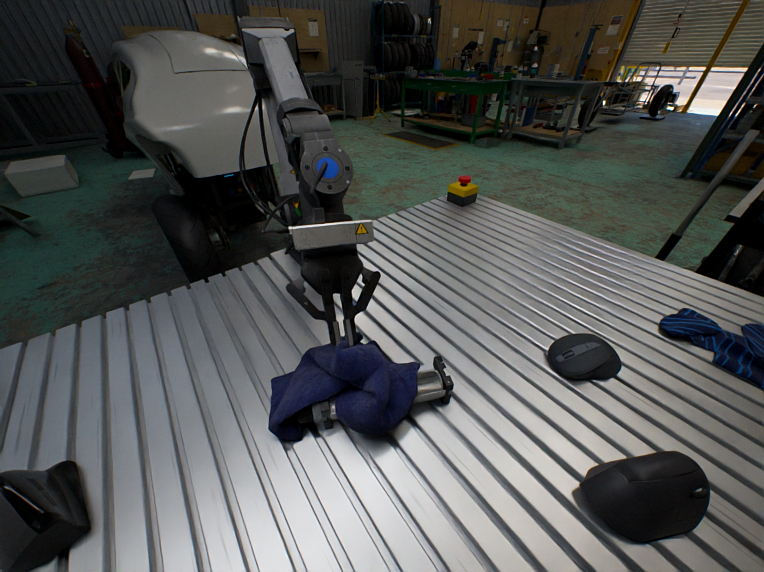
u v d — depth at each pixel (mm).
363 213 2945
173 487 333
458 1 8049
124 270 2194
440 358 413
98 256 2349
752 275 1184
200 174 1478
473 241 761
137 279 2104
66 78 4764
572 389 431
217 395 422
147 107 1307
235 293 621
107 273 2165
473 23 8669
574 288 607
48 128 4908
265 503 320
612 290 602
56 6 4383
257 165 1614
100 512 316
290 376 437
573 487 330
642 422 387
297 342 499
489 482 334
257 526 305
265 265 682
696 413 396
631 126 6211
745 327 515
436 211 915
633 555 285
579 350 439
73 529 290
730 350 470
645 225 2693
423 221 854
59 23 4476
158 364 467
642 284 618
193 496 336
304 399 356
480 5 8513
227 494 337
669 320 521
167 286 2038
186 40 1474
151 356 478
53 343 517
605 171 3910
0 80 4423
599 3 8742
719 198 3166
